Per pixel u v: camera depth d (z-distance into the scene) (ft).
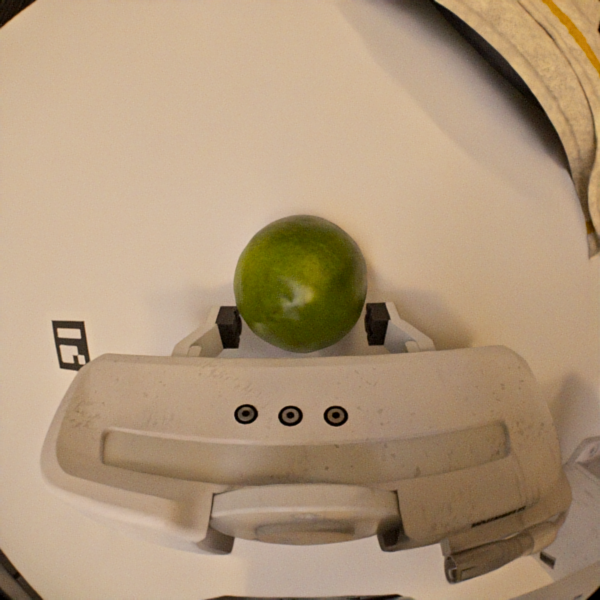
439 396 0.328
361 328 0.669
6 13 1.247
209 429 0.307
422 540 0.215
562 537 0.481
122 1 0.603
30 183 0.694
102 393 0.338
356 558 0.752
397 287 0.653
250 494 0.218
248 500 0.214
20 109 0.670
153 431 0.301
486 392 0.323
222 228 0.667
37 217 0.703
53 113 0.663
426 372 0.359
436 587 0.760
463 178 0.613
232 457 0.288
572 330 0.626
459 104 0.590
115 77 0.640
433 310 0.652
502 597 0.765
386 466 0.273
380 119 0.613
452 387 0.336
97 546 0.862
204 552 0.261
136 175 0.667
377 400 0.332
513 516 0.222
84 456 0.257
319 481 0.265
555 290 0.620
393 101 0.605
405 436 0.295
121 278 0.698
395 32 0.577
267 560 0.777
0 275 0.739
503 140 0.591
